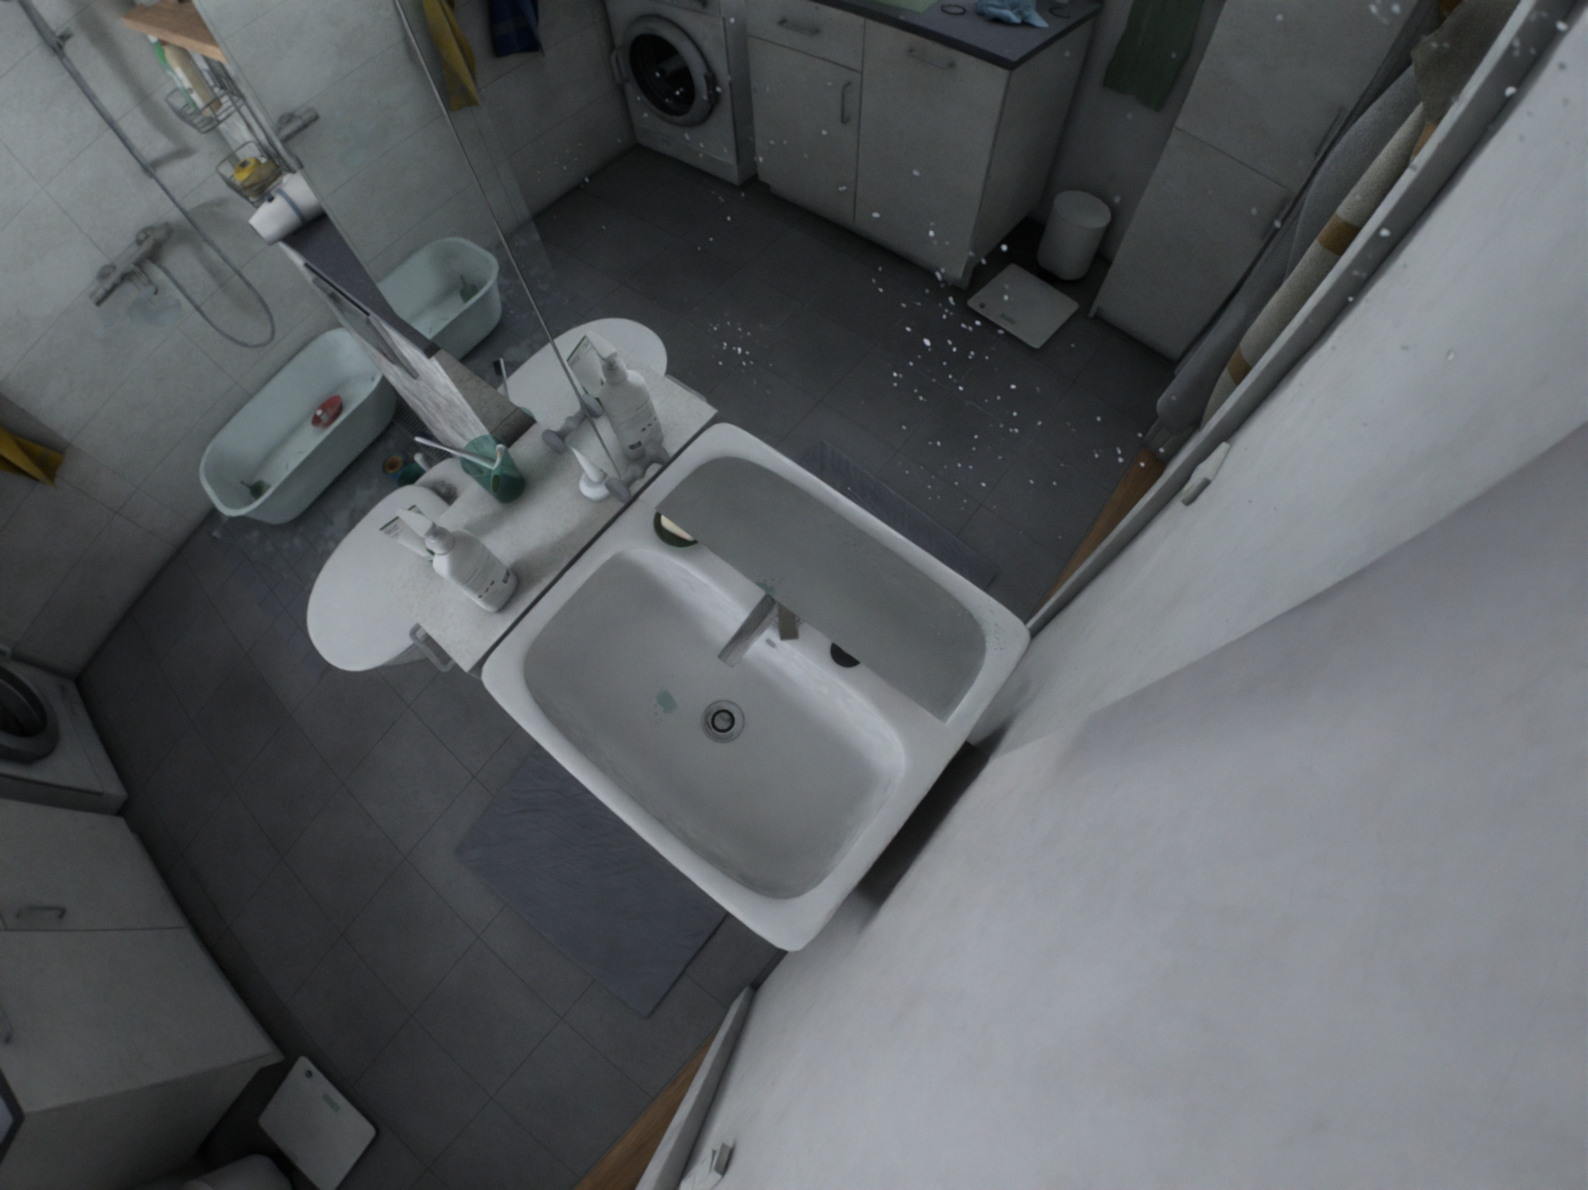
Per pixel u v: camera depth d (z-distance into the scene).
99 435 1.522
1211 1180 0.114
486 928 1.565
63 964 0.969
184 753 1.715
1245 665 0.313
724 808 0.989
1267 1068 0.127
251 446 1.982
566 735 0.909
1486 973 0.089
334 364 2.087
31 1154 0.643
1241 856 0.207
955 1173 0.211
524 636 0.947
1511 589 0.146
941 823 0.900
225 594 1.908
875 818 0.856
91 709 1.760
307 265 0.955
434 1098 1.399
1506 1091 0.068
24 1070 0.686
